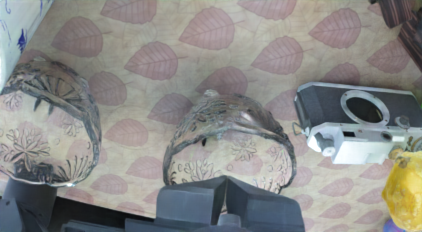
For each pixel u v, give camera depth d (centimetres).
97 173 42.8
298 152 41.5
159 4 29.2
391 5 24.1
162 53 32.3
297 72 34.2
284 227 18.0
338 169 44.0
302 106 33.2
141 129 38.3
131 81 34.2
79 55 32.0
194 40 31.6
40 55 31.8
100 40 31.1
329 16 30.3
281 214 18.9
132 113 36.8
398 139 30.9
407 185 28.7
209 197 19.0
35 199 37.9
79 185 44.3
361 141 29.9
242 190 20.9
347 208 50.1
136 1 29.0
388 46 32.4
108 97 35.3
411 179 28.5
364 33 31.4
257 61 33.2
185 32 31.0
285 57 33.0
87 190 45.0
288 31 31.3
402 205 28.9
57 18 29.5
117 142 39.5
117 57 32.4
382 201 49.6
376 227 54.6
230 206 24.0
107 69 33.2
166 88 34.9
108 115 36.8
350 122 31.2
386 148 30.6
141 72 33.5
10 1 18.2
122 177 43.4
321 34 31.5
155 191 45.3
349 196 48.1
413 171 28.4
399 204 29.1
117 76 33.7
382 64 33.8
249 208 19.1
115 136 38.8
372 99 34.0
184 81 34.4
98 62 32.6
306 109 32.9
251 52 32.6
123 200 46.5
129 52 32.1
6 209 34.4
